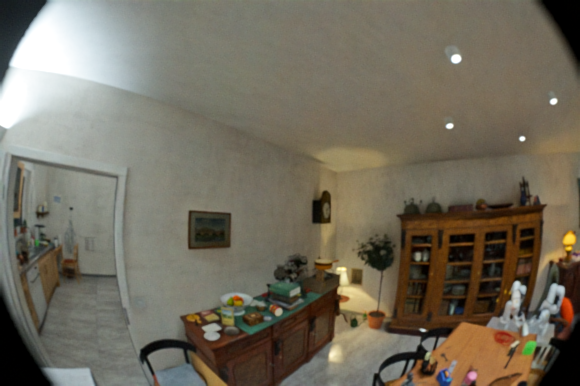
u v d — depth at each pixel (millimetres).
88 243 2574
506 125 1068
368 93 1212
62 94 501
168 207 1287
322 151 2533
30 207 1008
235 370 1001
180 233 1349
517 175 1592
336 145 2292
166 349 1004
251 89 1229
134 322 875
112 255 3104
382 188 3082
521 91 579
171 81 1016
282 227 2333
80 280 2063
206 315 1273
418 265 2406
